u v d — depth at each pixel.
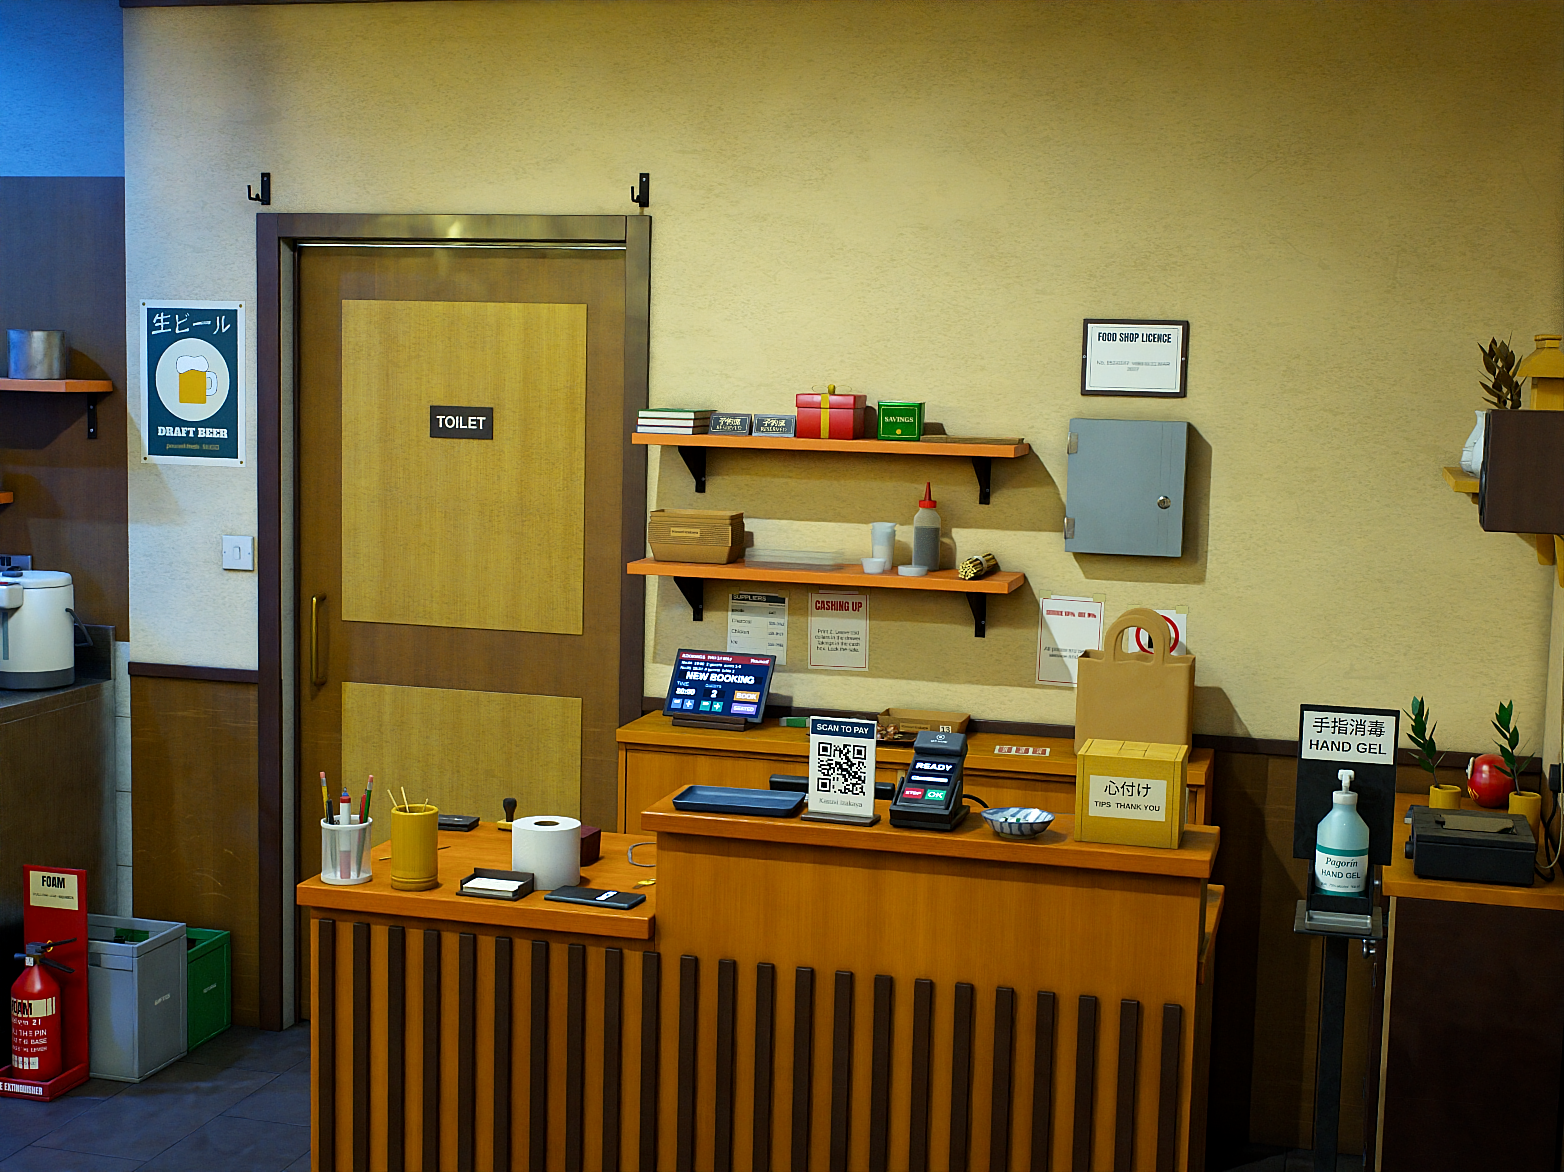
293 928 5.573
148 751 5.564
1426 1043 3.925
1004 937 3.152
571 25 5.063
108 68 5.394
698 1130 3.312
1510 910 3.862
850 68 4.898
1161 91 4.721
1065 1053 3.145
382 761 5.473
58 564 5.578
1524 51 4.517
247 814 5.506
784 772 4.819
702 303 5.047
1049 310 4.835
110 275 5.452
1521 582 4.627
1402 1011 3.931
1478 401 4.613
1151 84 4.726
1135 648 4.860
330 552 5.456
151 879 5.600
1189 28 4.692
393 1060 3.425
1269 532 4.757
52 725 5.301
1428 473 4.655
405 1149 3.450
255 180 5.319
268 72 5.280
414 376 5.342
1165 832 3.070
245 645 5.458
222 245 5.360
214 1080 5.157
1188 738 4.685
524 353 5.259
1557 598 4.503
